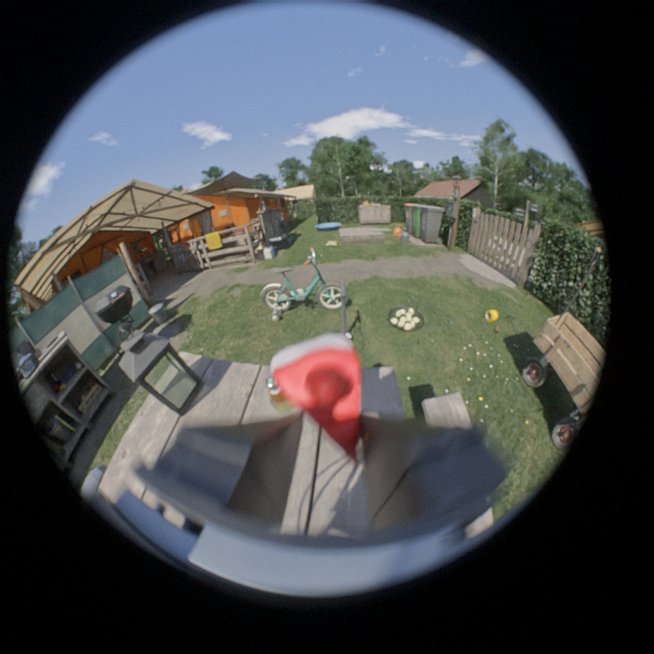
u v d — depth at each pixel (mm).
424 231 3696
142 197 2963
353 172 7596
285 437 58
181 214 5274
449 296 1727
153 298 3126
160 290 3527
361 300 1969
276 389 301
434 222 3378
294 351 134
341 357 105
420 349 1197
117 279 1536
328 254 3617
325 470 213
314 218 11894
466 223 2800
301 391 93
